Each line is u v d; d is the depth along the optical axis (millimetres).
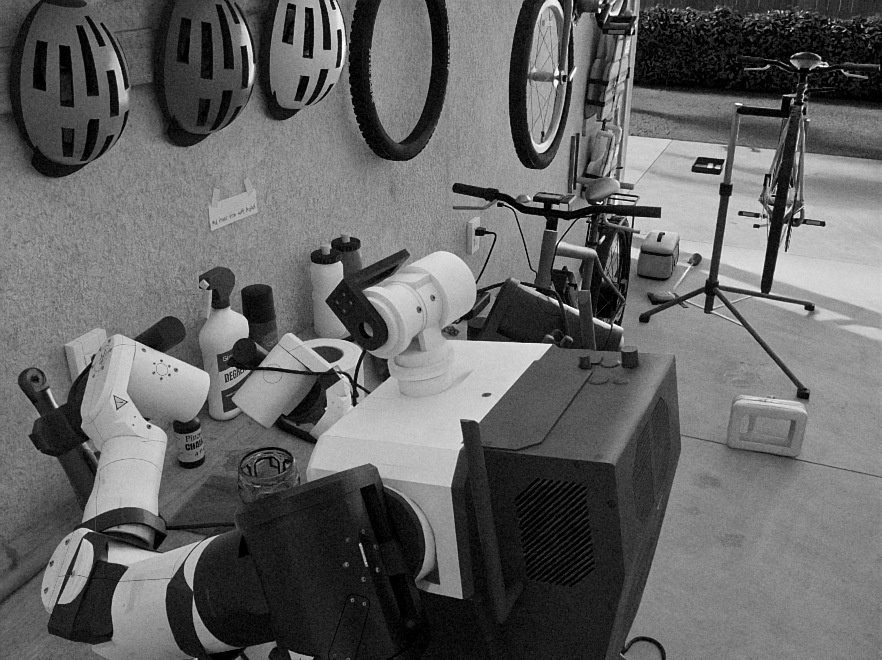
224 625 600
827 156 7442
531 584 676
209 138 1521
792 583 2441
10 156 1136
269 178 1718
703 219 5690
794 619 2308
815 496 2830
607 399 691
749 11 11010
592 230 2965
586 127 4064
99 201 1301
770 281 2929
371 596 566
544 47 3289
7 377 1195
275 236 1776
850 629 2271
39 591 1149
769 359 3772
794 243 5244
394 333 693
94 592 691
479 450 600
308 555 556
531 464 629
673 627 2285
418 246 2483
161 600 637
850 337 3986
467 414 702
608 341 908
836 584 2435
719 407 3380
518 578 680
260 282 1753
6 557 1212
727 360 3762
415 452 662
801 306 4327
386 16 2057
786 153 2754
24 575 1149
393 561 623
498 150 2993
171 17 1295
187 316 1551
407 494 657
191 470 1420
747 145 7775
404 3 2133
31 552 1175
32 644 1060
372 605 564
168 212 1454
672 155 7413
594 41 4006
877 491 2854
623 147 5103
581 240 4468
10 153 1135
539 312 916
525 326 911
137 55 1294
